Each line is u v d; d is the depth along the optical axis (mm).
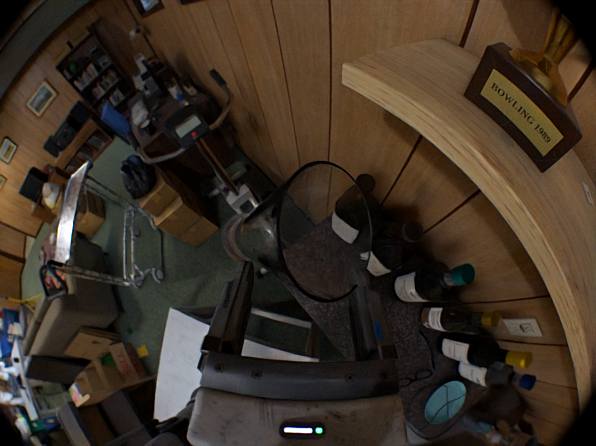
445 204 338
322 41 293
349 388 72
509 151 73
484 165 75
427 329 436
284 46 380
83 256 1290
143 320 1440
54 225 1535
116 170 2197
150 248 1674
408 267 503
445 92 92
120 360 1093
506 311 282
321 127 544
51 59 787
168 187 1074
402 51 114
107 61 1608
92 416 374
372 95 112
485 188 82
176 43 990
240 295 128
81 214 1580
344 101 390
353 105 378
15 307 1496
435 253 460
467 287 398
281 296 1402
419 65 105
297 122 635
